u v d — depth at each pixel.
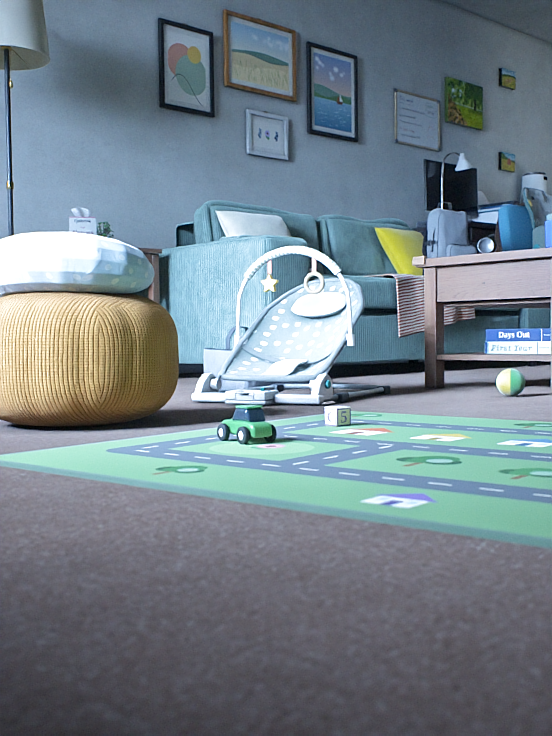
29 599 0.669
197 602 0.655
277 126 5.023
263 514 0.972
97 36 4.248
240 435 1.550
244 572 0.736
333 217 4.882
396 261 4.935
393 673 0.513
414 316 4.164
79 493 1.119
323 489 1.093
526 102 6.752
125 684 0.503
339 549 0.810
